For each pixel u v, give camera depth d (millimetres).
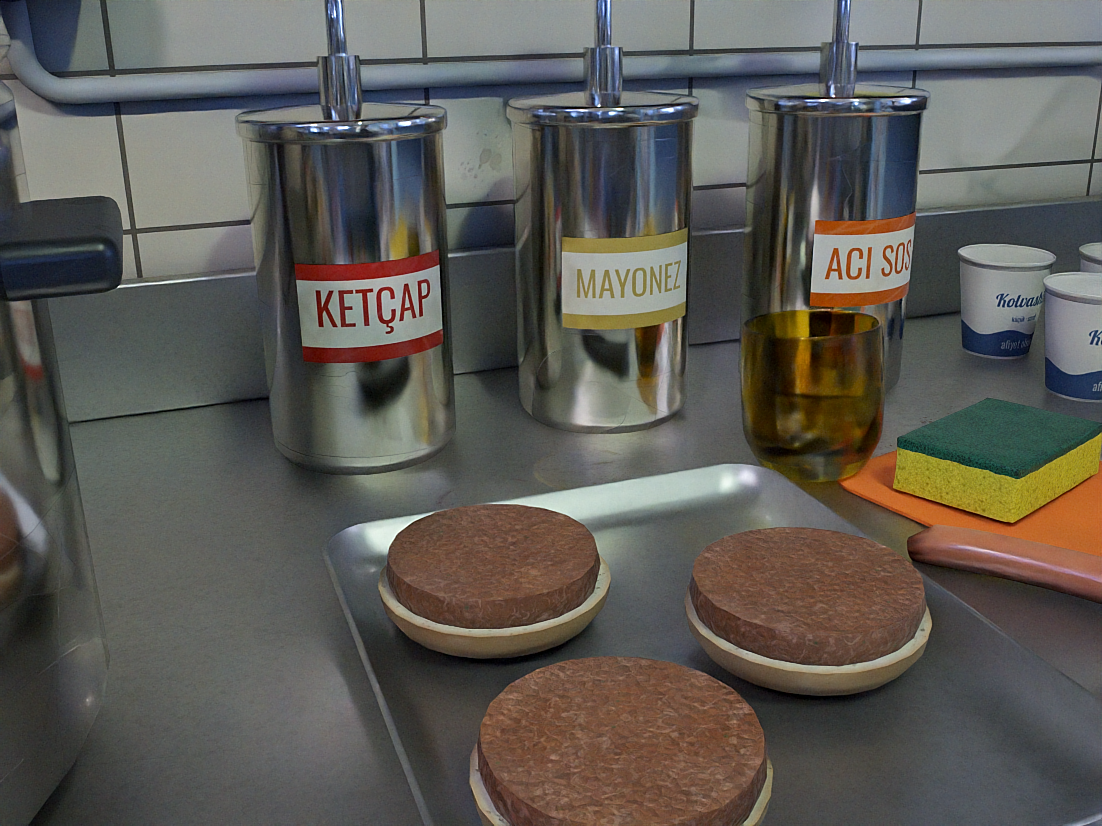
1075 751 386
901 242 711
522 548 472
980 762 386
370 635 461
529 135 651
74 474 382
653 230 655
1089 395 739
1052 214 957
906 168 694
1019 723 406
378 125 573
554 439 691
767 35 830
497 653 437
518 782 330
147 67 692
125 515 596
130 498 616
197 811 374
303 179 580
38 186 692
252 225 618
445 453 672
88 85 671
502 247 799
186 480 639
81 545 381
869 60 850
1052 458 568
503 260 797
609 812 317
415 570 455
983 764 385
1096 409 728
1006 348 828
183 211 727
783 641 408
